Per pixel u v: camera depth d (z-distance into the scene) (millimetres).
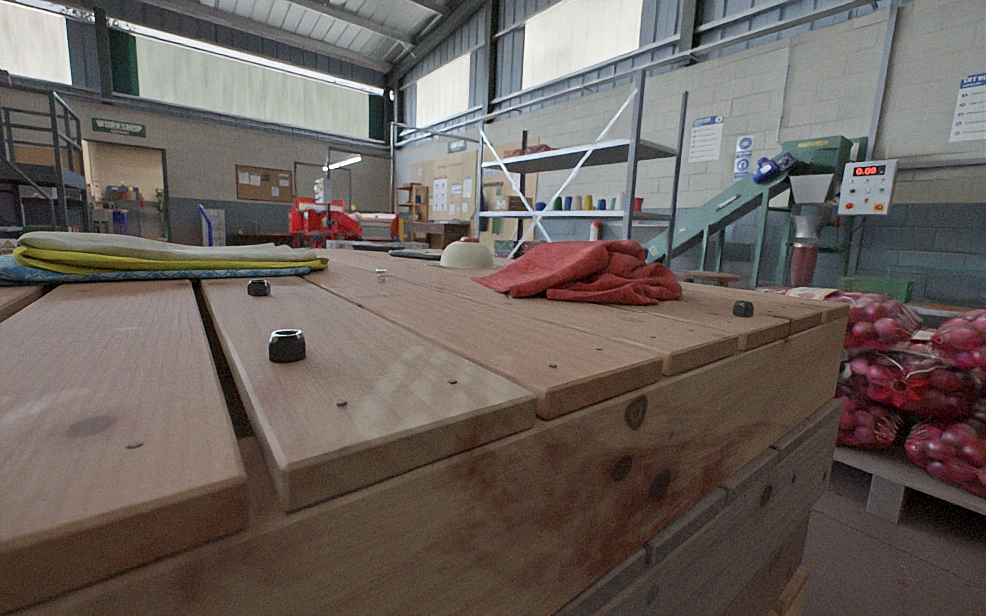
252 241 9976
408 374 225
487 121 8156
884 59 3591
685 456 322
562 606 248
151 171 12595
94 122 8033
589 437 238
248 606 133
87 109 7951
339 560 151
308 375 216
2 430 147
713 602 388
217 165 9339
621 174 5802
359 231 6134
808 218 3513
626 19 5741
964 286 3329
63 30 7707
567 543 239
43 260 445
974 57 3226
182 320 314
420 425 168
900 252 3614
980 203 3243
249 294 431
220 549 126
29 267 429
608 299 479
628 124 5670
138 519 112
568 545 240
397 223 6782
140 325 294
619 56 5746
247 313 351
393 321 361
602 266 527
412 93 10795
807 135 4093
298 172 10388
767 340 405
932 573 1026
